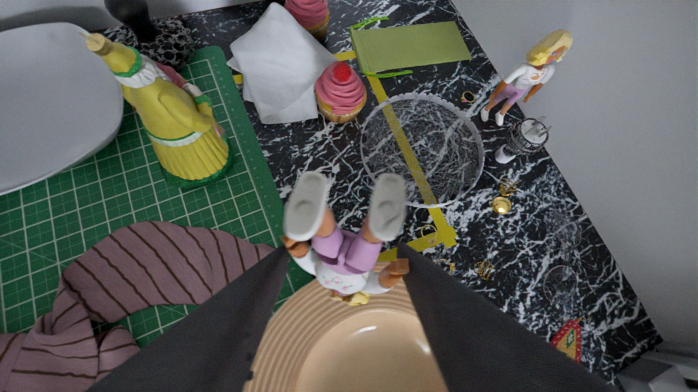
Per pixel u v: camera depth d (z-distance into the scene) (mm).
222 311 75
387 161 349
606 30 271
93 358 239
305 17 360
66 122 314
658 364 280
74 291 259
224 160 302
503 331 66
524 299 311
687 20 217
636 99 266
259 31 320
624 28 257
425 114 364
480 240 328
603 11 268
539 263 326
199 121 242
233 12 403
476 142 371
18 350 242
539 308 309
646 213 289
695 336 280
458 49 422
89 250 275
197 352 60
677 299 286
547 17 321
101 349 241
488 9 395
